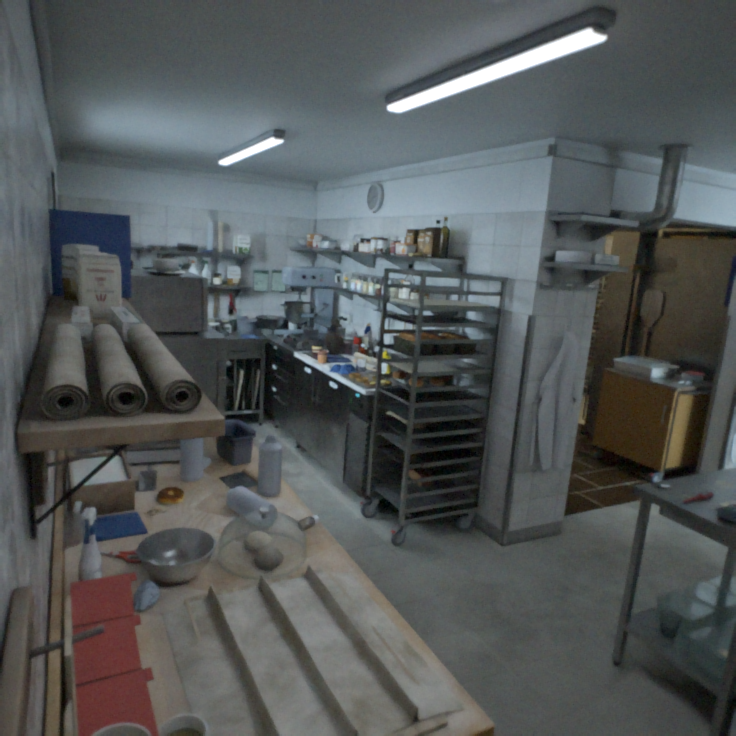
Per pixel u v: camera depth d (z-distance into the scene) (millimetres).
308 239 5925
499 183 3627
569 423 3600
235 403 5713
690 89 2214
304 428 4915
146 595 1426
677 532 4093
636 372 5159
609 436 5364
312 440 4758
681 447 4964
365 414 3885
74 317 1361
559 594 3221
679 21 1617
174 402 842
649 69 2024
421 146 3765
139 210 5493
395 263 4490
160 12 1818
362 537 3703
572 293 3445
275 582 1561
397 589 3159
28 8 1529
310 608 1457
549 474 3766
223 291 6020
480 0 1573
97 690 1066
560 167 3264
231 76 2471
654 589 3340
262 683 1198
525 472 3661
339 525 3842
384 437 3770
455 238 4048
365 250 4736
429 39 1887
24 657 522
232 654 1270
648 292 5648
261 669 1237
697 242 5213
